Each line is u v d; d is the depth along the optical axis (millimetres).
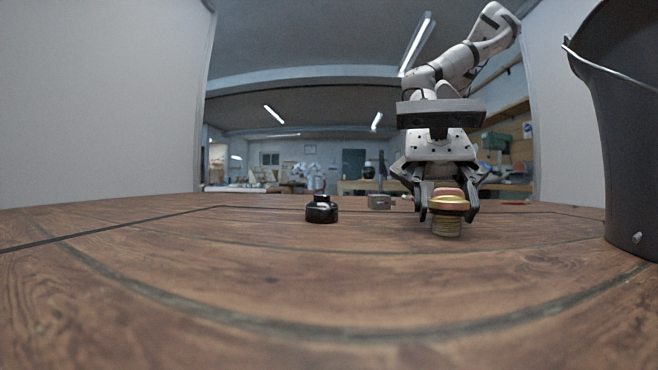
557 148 565
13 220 91
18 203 154
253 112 4255
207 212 314
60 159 269
